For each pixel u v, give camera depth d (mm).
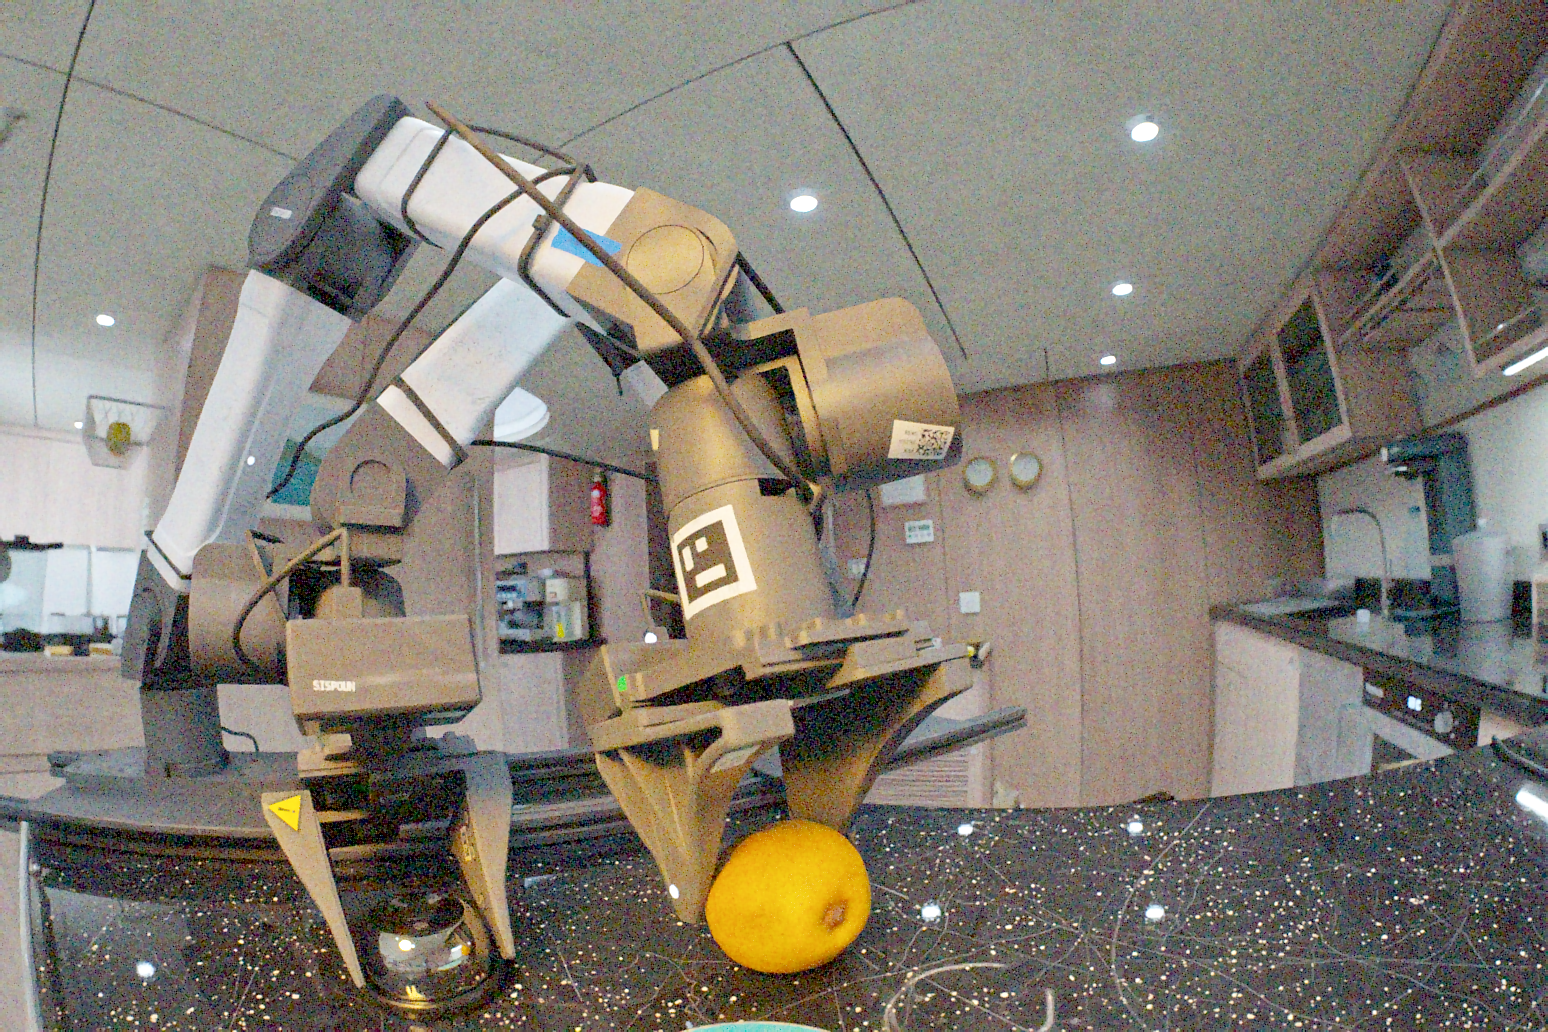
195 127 615
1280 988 115
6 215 510
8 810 156
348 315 322
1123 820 291
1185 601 2100
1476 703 415
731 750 154
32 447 1505
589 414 2623
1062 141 936
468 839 222
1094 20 631
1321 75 574
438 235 281
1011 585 2451
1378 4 369
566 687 3088
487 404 333
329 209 268
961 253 1396
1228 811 261
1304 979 112
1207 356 2045
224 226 898
